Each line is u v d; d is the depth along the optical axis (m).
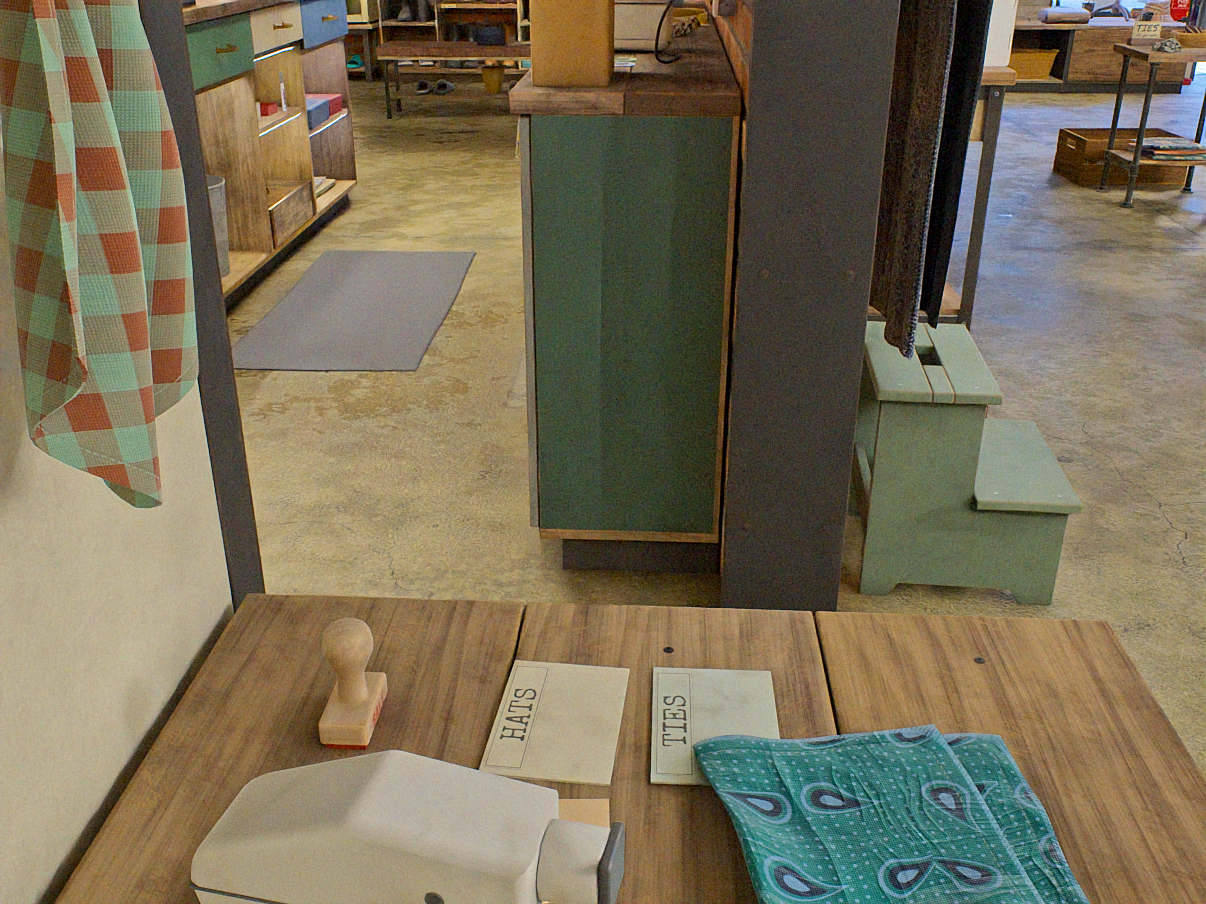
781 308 1.833
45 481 0.523
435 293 3.891
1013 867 0.532
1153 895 0.520
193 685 0.662
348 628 0.601
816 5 1.641
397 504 2.516
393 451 2.764
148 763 0.601
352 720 0.605
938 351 2.158
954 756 0.601
